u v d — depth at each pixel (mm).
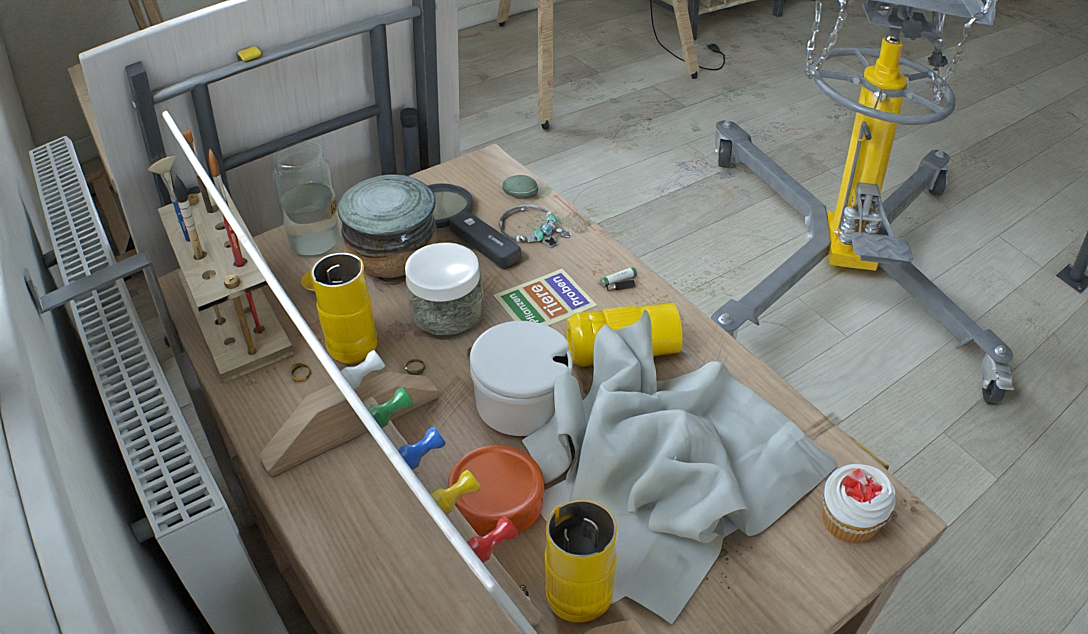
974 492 1636
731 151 2451
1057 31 3433
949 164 2527
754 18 3271
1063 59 3200
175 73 974
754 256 2187
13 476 364
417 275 889
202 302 805
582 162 2495
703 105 2743
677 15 2731
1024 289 2096
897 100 1823
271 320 920
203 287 821
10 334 434
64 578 324
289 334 924
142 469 744
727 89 2826
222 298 811
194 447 764
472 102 2755
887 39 1766
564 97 2774
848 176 1999
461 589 704
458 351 905
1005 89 2936
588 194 2380
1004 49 3213
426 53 1144
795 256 2030
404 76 1185
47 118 2425
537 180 1127
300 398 858
